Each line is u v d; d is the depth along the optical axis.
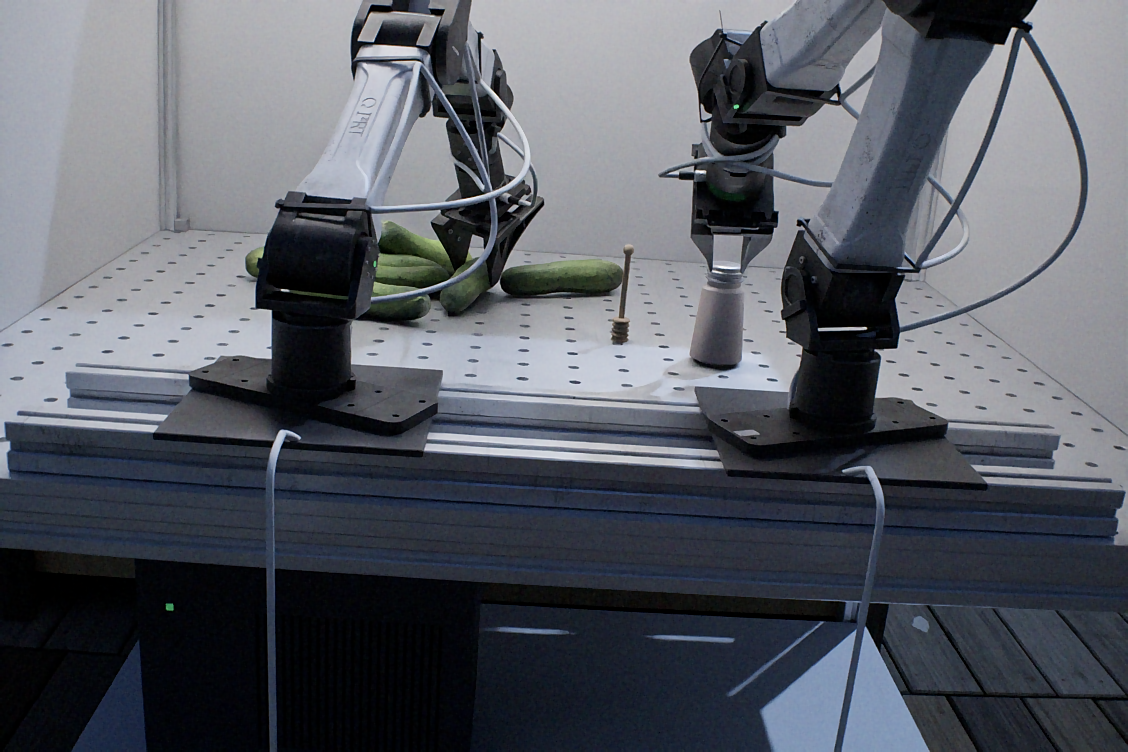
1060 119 1.347
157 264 1.543
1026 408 1.216
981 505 0.906
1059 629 2.432
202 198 1.755
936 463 0.911
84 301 1.347
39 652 2.071
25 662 2.036
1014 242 1.461
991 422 1.038
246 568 1.331
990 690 2.186
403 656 1.368
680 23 1.690
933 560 0.899
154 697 1.382
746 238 1.198
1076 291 1.285
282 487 0.885
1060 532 0.907
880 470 0.888
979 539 0.893
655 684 1.716
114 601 2.269
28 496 0.872
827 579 0.922
